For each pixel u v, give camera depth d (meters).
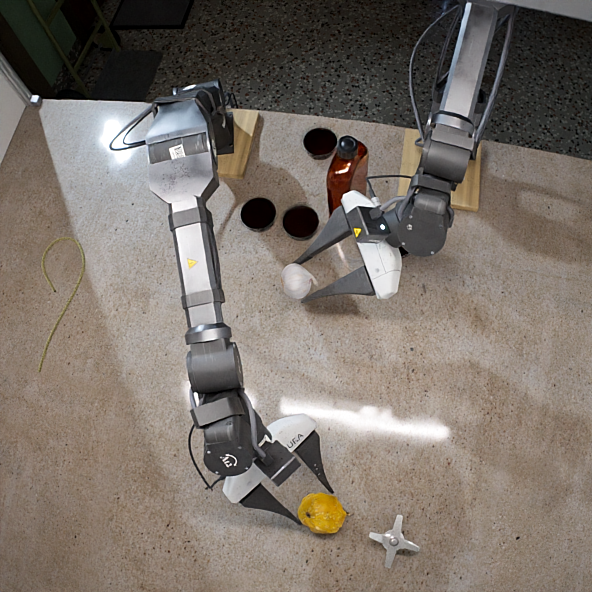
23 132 1.149
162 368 0.960
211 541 0.865
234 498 0.746
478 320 0.941
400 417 0.903
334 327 0.958
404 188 1.009
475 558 0.822
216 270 0.707
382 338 0.946
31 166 1.117
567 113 1.966
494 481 0.857
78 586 0.853
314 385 0.931
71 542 0.877
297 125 1.087
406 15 2.164
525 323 0.932
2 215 1.087
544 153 1.028
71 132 1.133
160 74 2.164
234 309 0.982
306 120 1.089
